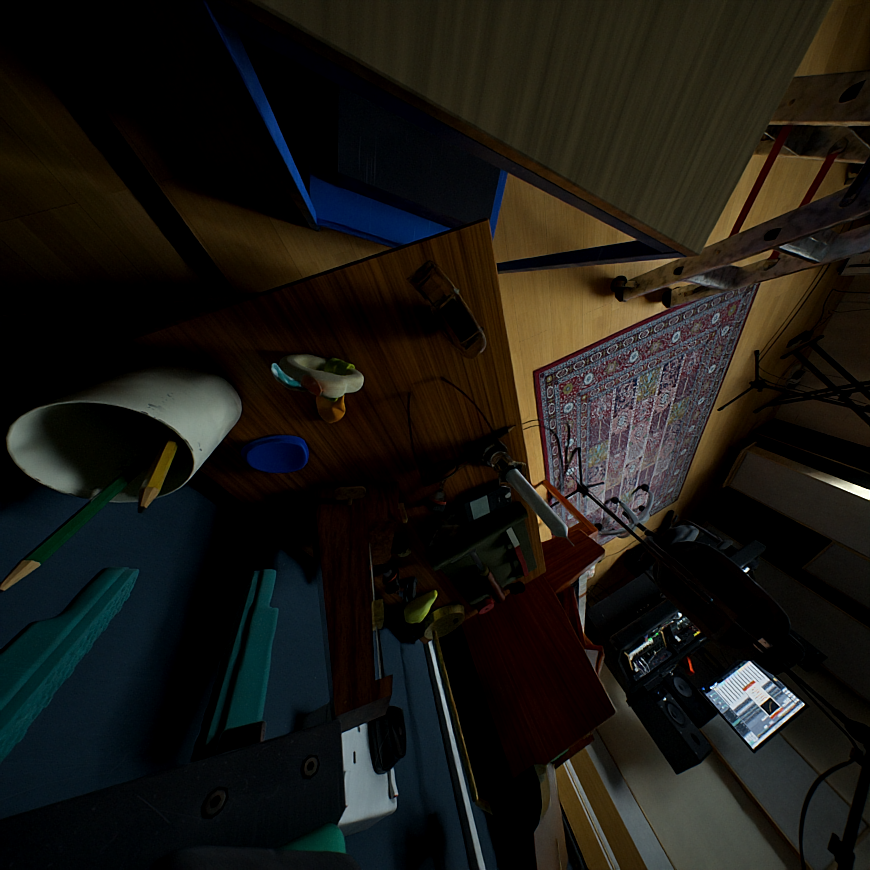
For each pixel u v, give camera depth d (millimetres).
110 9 524
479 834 543
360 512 312
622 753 2670
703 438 2535
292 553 390
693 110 263
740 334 1895
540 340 1289
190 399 190
